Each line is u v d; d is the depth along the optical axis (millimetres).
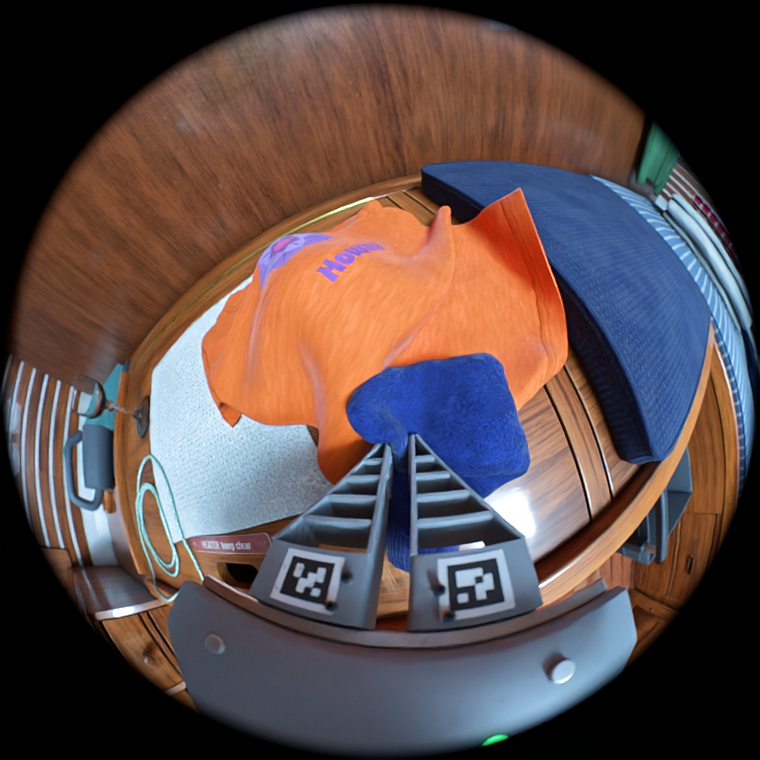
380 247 150
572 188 148
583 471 110
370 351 112
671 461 60
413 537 52
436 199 219
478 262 180
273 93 75
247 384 150
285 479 149
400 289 122
